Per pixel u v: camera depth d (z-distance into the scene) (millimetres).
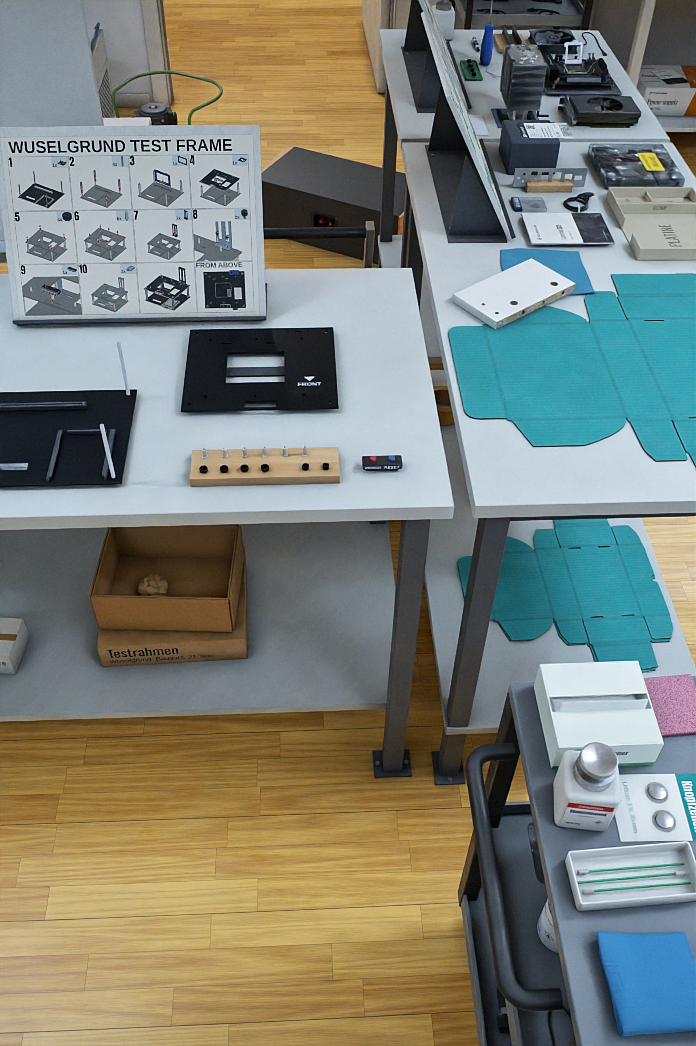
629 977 951
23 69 1535
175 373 1568
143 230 1608
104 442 1327
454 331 1661
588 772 1007
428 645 2239
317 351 1596
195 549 2029
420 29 2548
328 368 1564
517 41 2602
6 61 1524
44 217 1592
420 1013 1676
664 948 975
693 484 1406
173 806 1943
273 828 1914
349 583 2107
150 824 1915
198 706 1879
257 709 1883
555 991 993
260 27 5064
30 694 1890
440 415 2460
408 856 1879
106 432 1445
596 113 2253
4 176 1568
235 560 1909
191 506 1355
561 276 1759
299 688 1913
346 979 1714
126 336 1638
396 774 1998
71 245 1609
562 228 1900
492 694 1911
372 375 1574
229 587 1860
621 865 1047
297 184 3383
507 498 1378
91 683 1911
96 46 3776
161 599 1836
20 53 1516
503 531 1447
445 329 1670
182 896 1814
